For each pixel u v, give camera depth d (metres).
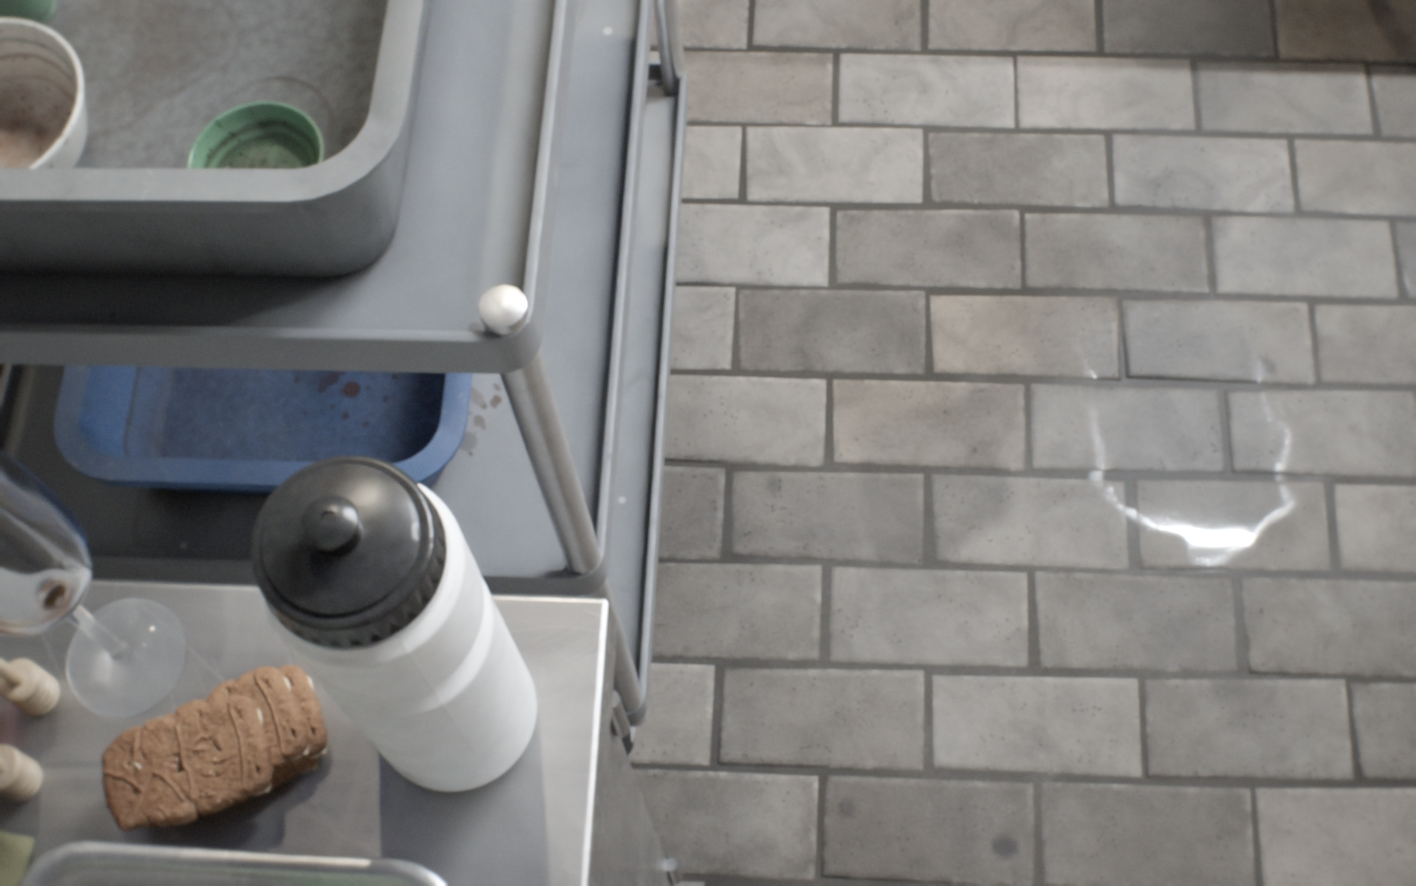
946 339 1.843
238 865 0.734
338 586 0.570
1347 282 1.852
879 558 1.741
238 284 0.918
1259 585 1.711
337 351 0.889
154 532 1.239
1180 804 1.622
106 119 0.962
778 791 1.643
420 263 0.918
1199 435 1.784
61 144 0.888
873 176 1.933
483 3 0.991
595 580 1.205
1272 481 1.760
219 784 0.743
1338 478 1.758
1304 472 1.761
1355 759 1.634
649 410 1.652
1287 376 1.806
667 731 1.673
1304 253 1.869
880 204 1.920
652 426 1.645
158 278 0.922
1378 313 1.836
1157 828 1.613
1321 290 1.849
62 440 1.162
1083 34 2.007
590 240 1.328
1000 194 1.918
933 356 1.837
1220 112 1.953
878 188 1.927
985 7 2.029
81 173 0.796
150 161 0.949
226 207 0.792
